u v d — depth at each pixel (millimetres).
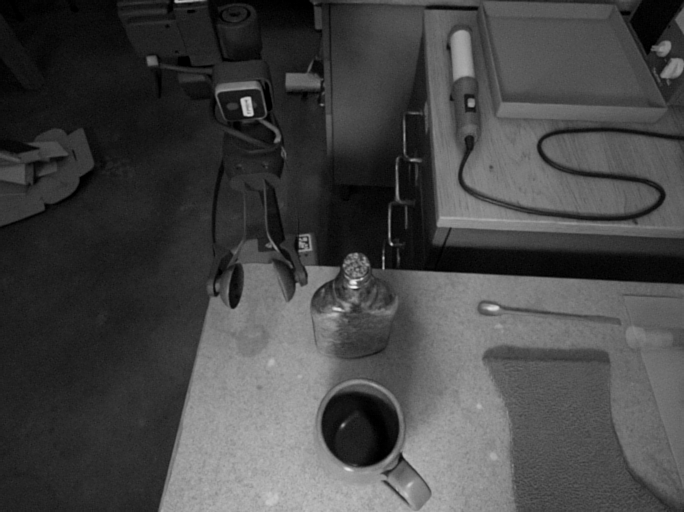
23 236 1500
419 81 904
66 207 1567
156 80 456
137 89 1914
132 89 1914
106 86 1926
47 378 1240
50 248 1474
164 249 1470
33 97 1888
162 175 1646
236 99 390
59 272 1424
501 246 653
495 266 704
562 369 495
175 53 425
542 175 633
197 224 1525
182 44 418
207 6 392
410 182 973
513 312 538
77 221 1533
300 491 440
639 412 480
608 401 478
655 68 739
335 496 438
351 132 1272
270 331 532
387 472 363
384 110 1195
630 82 739
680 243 618
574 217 587
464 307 548
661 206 602
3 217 1519
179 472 450
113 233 1506
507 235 627
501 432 470
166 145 1731
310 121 1802
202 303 1363
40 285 1399
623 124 689
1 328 1321
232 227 1517
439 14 856
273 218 1145
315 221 1530
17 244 1483
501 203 599
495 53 784
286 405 485
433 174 657
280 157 438
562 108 674
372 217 1538
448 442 464
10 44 1743
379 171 1408
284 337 528
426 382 498
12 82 1942
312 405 485
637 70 740
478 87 689
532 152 657
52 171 1619
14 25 2180
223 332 531
